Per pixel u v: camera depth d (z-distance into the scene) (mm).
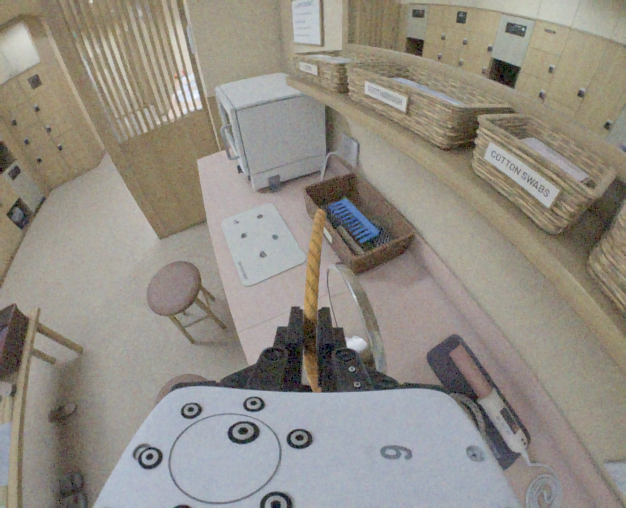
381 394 68
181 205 1688
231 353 1226
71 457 729
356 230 662
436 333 475
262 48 792
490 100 254
